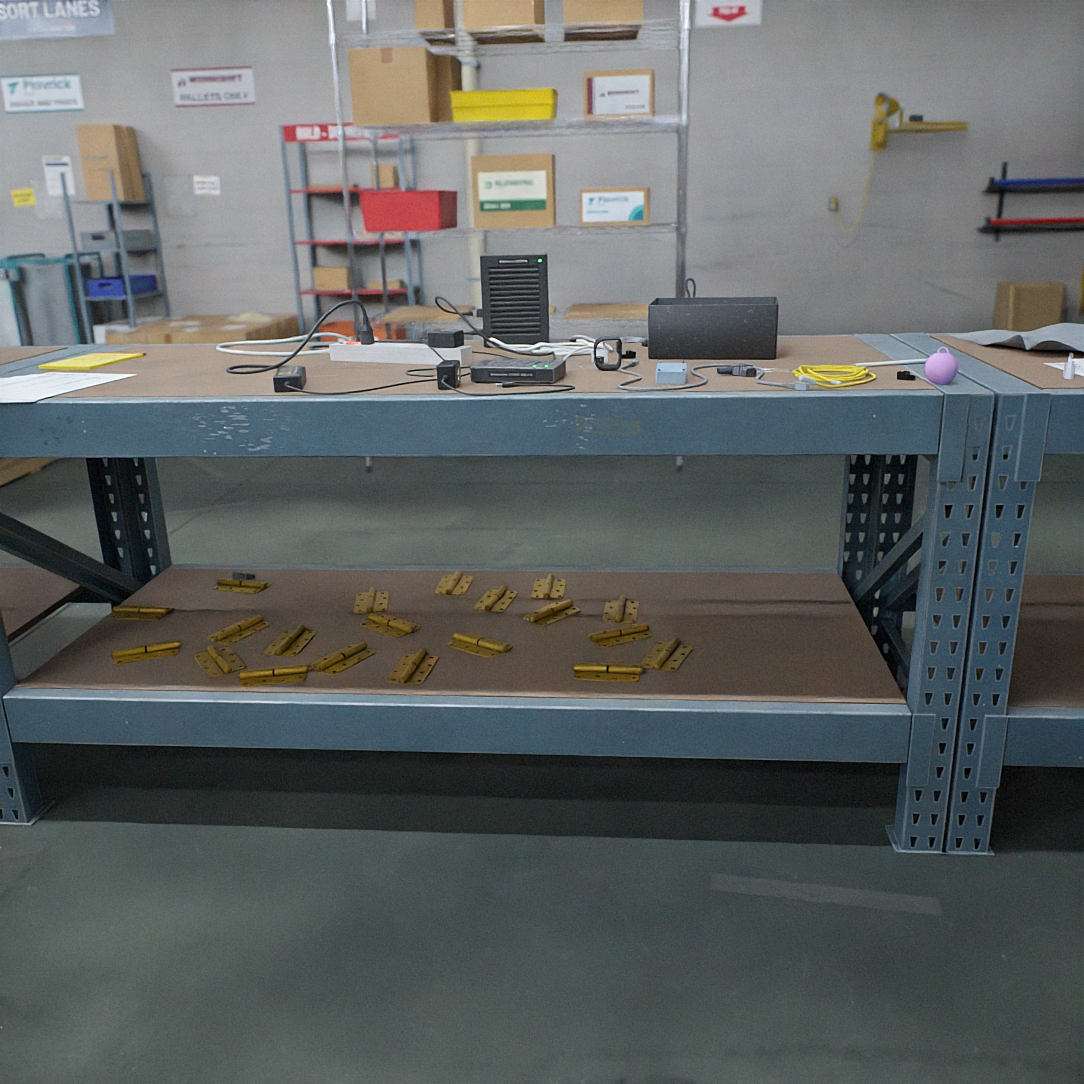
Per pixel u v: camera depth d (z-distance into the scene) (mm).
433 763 2295
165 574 2657
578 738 1922
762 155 7379
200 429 1791
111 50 7542
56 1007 1616
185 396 1817
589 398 1713
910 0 6982
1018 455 1677
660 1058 1490
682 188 4312
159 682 2046
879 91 7179
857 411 1680
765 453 1716
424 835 2033
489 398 1728
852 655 2085
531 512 4141
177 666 2116
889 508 2518
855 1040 1513
